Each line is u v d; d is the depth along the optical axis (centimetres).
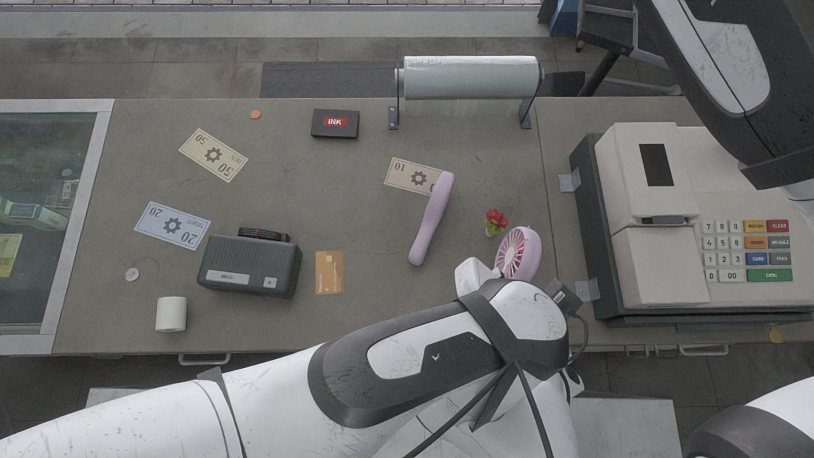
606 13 131.3
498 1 227.4
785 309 72.3
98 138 92.1
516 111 96.2
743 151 19.1
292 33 217.7
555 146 93.3
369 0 226.1
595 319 80.5
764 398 25.9
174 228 85.5
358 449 25.3
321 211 87.3
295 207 87.5
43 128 197.0
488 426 39.2
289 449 23.6
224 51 213.3
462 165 91.4
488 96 81.7
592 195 81.1
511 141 93.6
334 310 80.7
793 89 16.1
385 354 27.8
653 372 165.4
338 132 91.7
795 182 17.7
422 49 215.7
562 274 83.7
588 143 82.7
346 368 26.0
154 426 21.4
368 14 222.7
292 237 85.4
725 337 80.2
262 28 218.5
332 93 205.2
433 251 84.9
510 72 78.8
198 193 88.2
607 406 80.5
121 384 160.8
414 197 88.7
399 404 26.0
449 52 215.3
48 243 127.3
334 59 212.7
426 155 92.1
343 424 24.6
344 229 86.1
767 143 17.9
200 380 26.1
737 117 18.5
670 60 20.7
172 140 92.3
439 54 214.8
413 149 92.5
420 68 78.5
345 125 92.2
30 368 162.2
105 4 222.4
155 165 90.2
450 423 27.4
